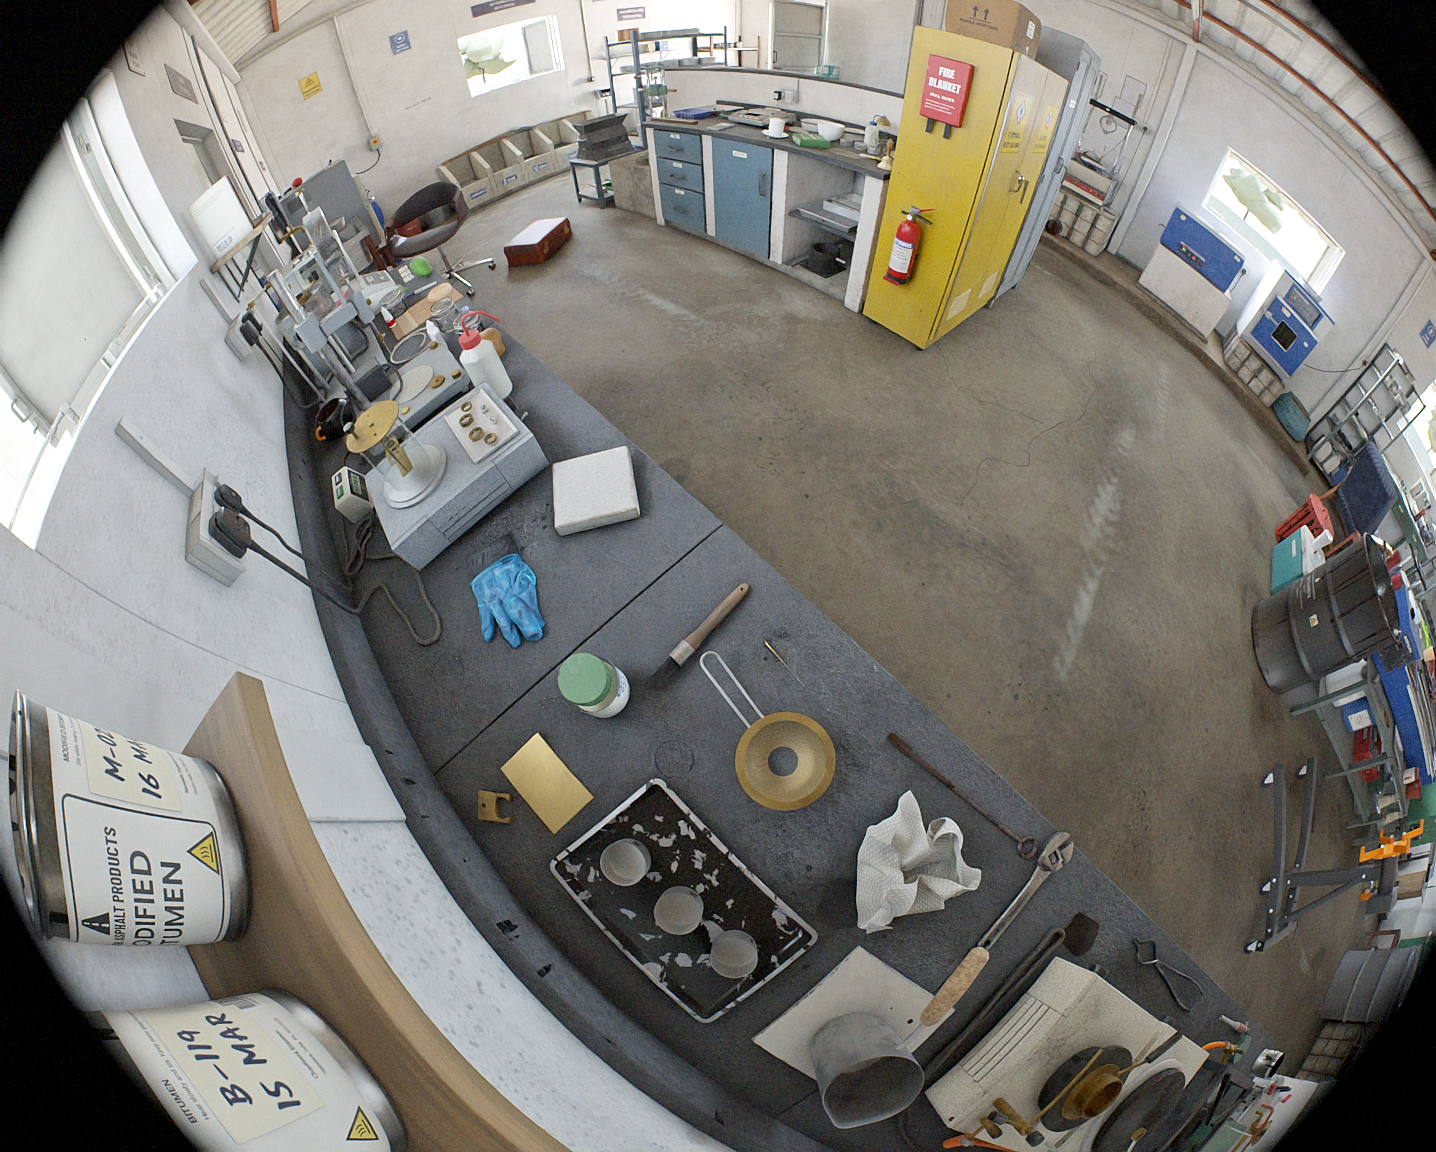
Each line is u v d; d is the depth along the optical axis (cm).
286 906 9.7
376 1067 6.6
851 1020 36.5
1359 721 74.2
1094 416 201.7
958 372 210.7
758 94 208.1
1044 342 229.8
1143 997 30.7
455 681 59.8
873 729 57.1
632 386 204.3
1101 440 193.6
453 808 51.2
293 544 58.1
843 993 40.1
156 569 21.6
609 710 53.9
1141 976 33.1
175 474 28.1
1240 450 201.1
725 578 67.1
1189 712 128.6
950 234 152.7
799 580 160.1
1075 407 203.8
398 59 175.1
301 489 66.6
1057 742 130.4
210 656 26.1
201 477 32.6
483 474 65.4
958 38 78.1
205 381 42.4
